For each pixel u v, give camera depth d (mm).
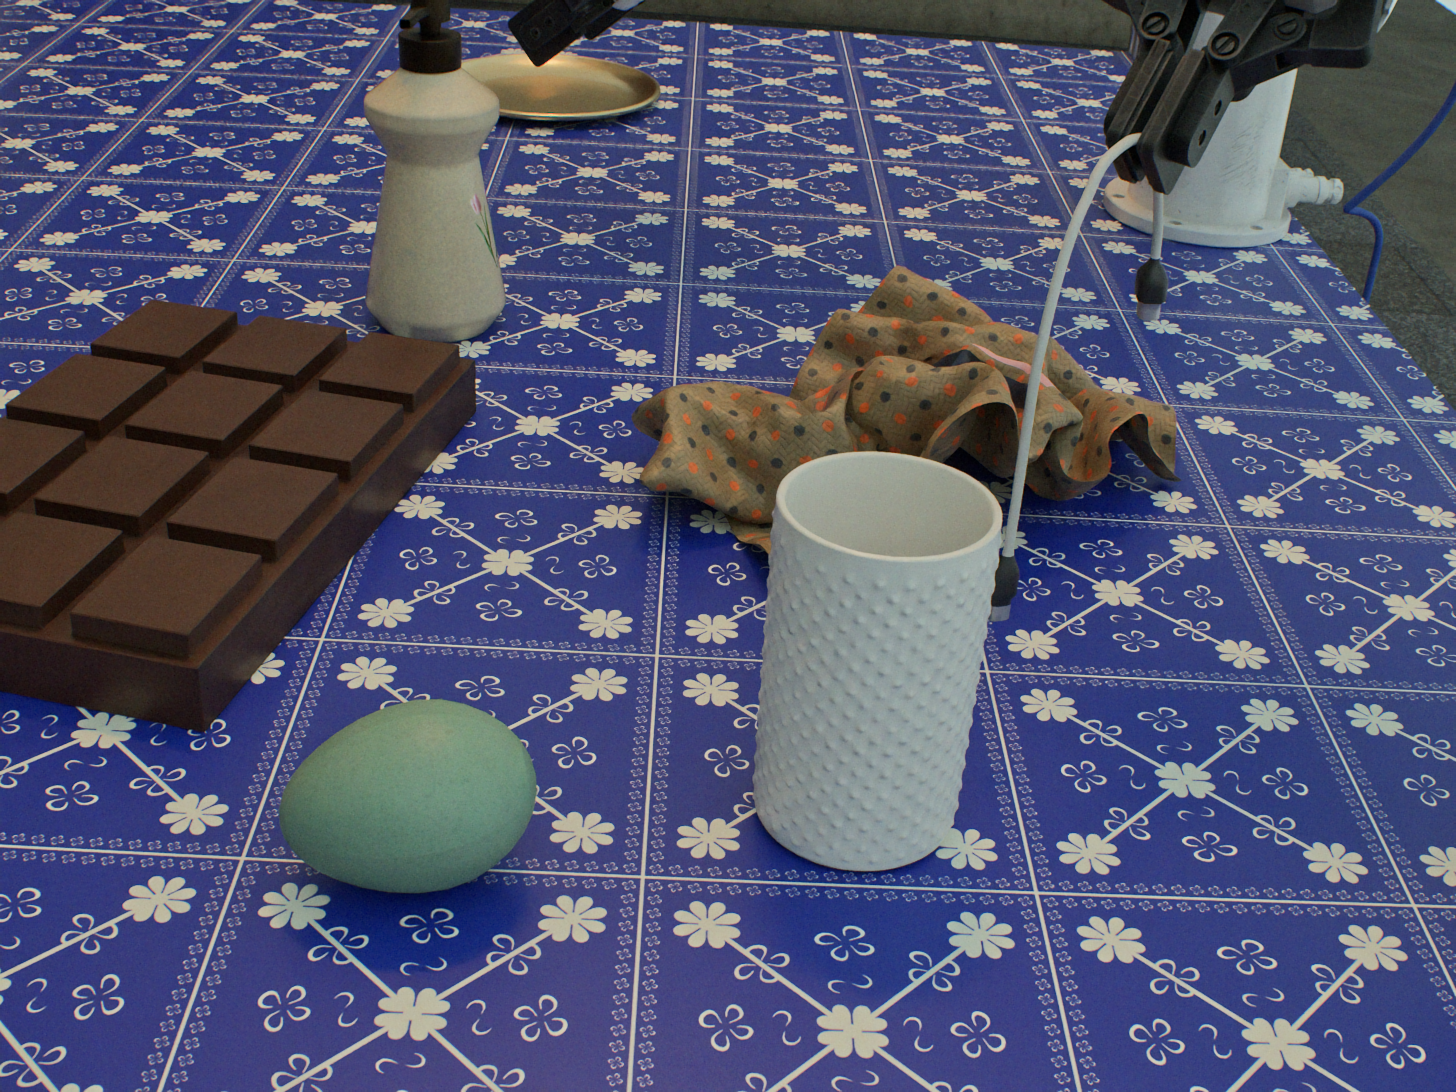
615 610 701
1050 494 790
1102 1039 514
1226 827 604
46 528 656
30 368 859
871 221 1123
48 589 620
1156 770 631
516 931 538
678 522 766
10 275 959
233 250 1010
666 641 684
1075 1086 497
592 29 1062
